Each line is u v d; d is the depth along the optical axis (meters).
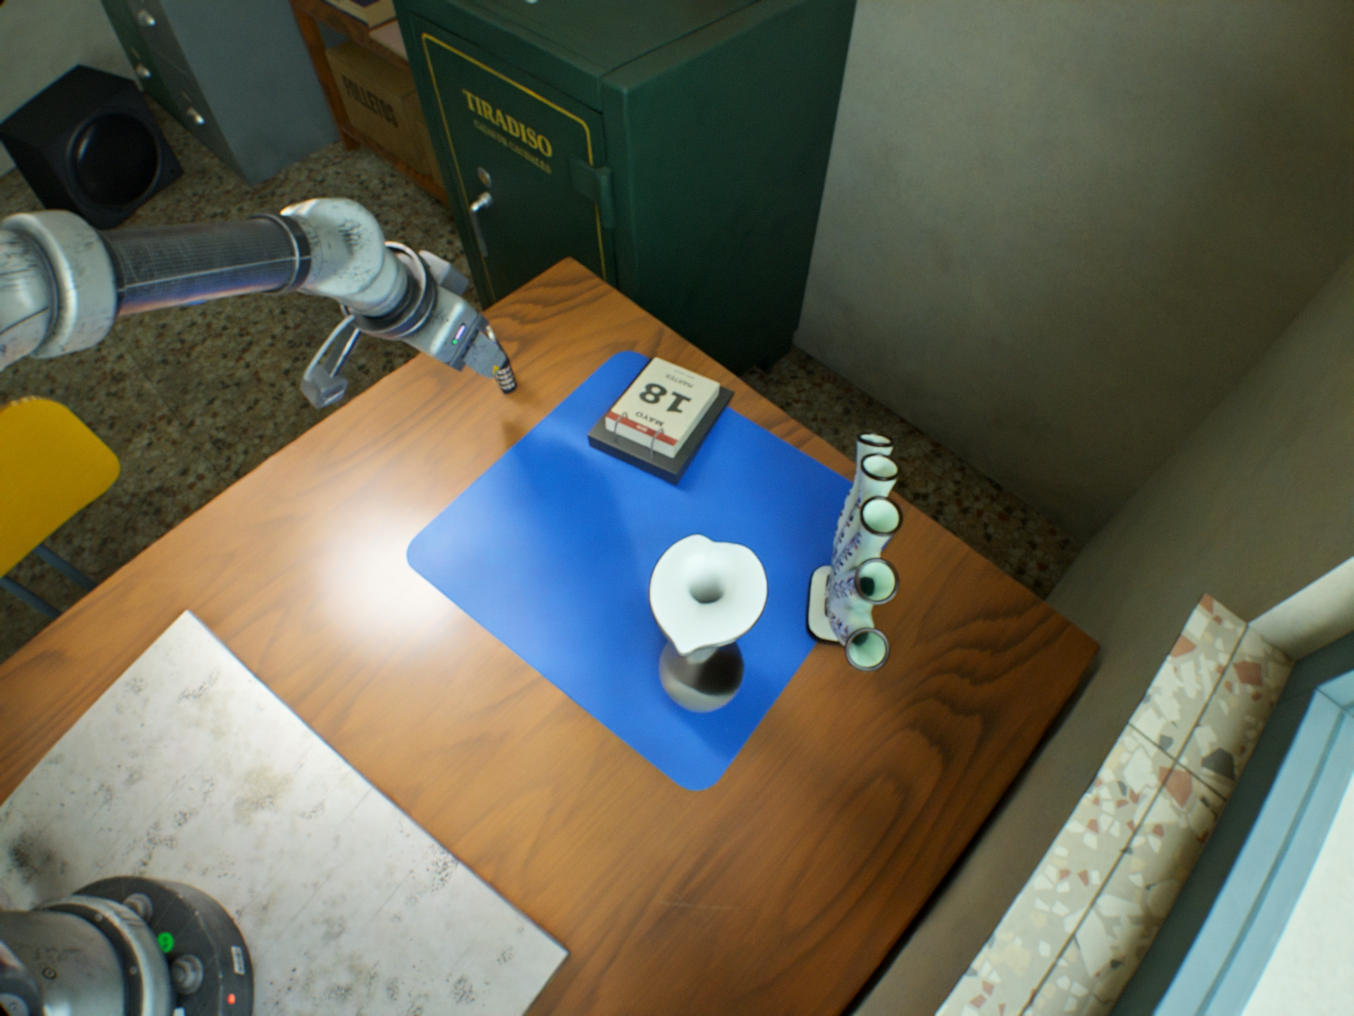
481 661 0.628
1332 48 0.718
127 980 0.392
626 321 0.831
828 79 1.186
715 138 1.068
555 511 0.703
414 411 0.760
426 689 0.614
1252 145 0.860
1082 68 0.953
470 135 1.214
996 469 1.603
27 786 0.535
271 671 0.616
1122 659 0.597
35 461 0.724
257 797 0.546
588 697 0.613
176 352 1.768
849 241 1.478
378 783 0.573
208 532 0.682
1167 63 0.870
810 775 0.587
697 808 0.572
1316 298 0.895
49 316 0.266
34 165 1.810
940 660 0.639
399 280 0.507
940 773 0.590
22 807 0.526
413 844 0.535
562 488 0.716
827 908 0.538
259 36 1.843
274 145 2.077
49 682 0.599
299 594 0.653
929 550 0.693
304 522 0.691
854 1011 0.518
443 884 0.522
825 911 0.537
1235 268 0.978
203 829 0.531
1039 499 1.567
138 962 0.398
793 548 0.689
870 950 0.523
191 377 1.727
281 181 2.118
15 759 0.562
